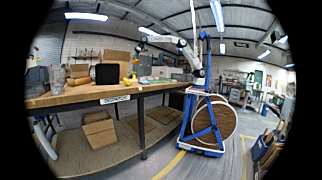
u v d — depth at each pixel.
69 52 1.609
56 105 0.172
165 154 0.839
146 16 2.592
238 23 1.771
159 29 4.362
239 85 2.151
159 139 0.879
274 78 1.518
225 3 1.164
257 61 2.494
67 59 1.612
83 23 1.640
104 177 0.358
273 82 1.616
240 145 0.680
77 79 0.426
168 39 0.794
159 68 1.282
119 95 0.436
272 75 1.645
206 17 2.420
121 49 3.358
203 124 0.783
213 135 0.723
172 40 0.799
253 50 2.557
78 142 0.485
